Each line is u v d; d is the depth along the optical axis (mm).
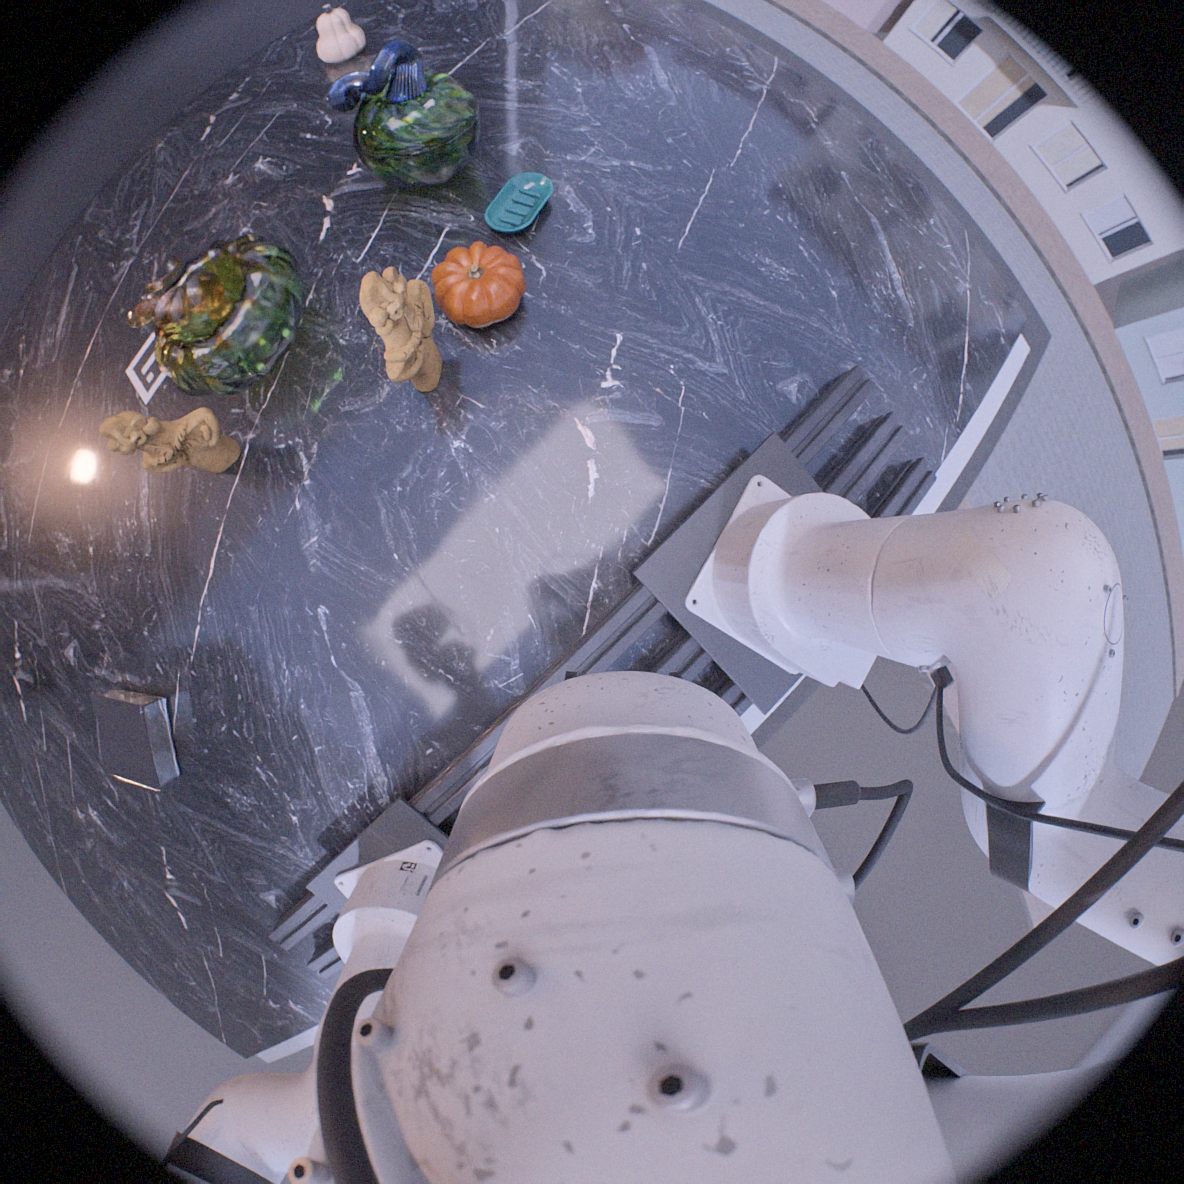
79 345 310
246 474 357
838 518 293
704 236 378
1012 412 1366
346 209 341
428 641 386
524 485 383
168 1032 471
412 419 370
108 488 337
